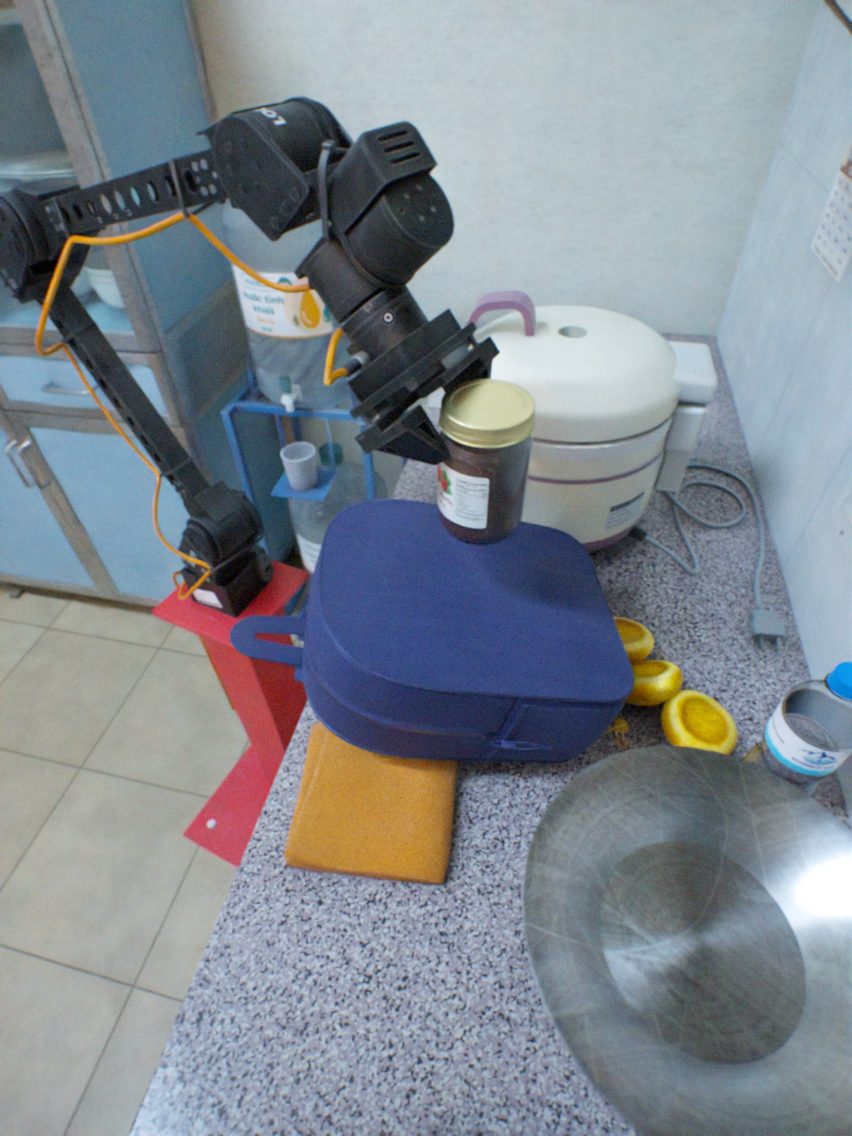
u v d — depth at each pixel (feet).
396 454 1.482
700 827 1.250
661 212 3.928
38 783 5.018
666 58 3.401
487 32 3.500
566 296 4.430
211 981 1.633
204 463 4.544
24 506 5.291
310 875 1.821
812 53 3.125
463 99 3.750
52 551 5.676
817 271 2.714
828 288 2.575
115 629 6.203
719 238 3.954
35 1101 3.556
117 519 5.120
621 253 4.150
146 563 5.464
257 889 1.797
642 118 3.614
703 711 2.040
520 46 3.511
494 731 1.775
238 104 4.044
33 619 6.343
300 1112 1.434
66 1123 3.481
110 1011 3.869
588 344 2.284
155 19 3.417
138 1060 3.684
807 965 1.091
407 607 1.768
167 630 6.168
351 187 1.192
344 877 1.813
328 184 1.225
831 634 2.164
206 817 4.723
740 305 3.852
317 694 1.818
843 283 2.439
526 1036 1.523
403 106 3.846
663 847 1.254
